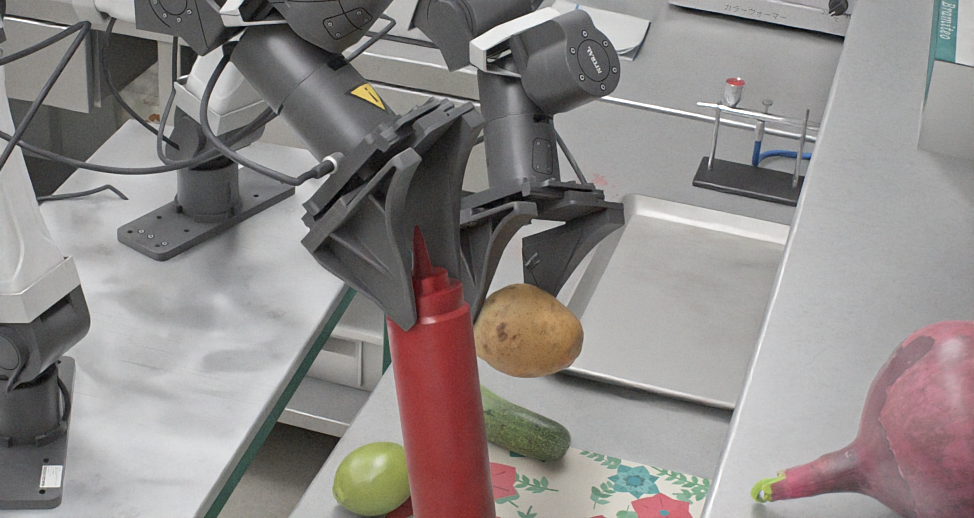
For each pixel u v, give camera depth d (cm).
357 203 97.4
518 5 127.6
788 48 221.2
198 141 154.8
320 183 172.2
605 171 186.2
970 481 46.4
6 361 122.6
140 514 123.8
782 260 66.0
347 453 138.4
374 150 97.2
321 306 151.2
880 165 73.9
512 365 123.9
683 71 212.2
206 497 126.2
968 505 46.8
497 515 131.8
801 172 188.4
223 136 154.7
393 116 101.1
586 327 157.2
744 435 55.2
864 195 71.2
